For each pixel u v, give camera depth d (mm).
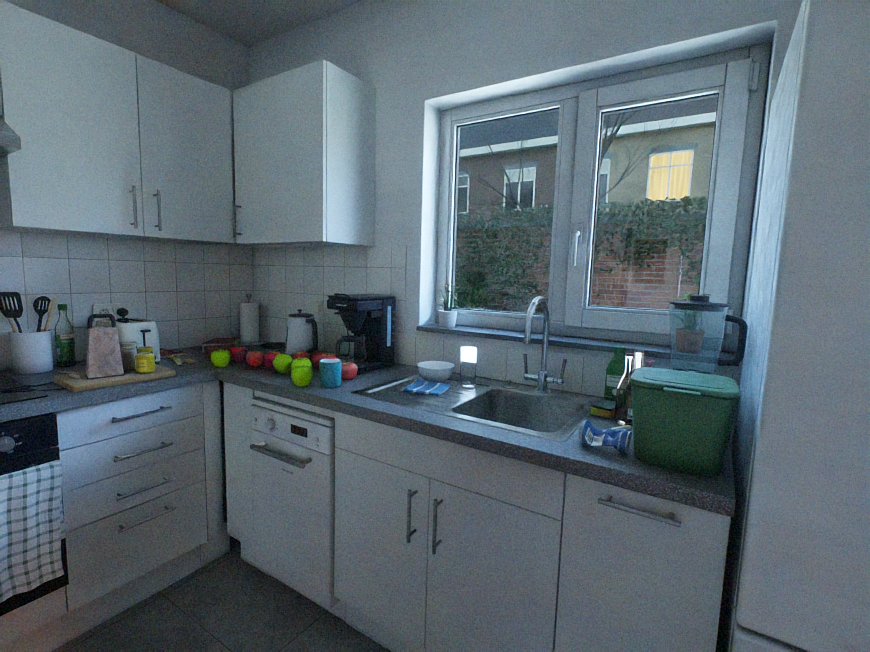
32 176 1521
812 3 710
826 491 749
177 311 2293
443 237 2054
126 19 1996
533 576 1169
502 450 1145
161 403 1705
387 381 1722
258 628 1648
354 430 1487
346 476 1526
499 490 1204
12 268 1742
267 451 1640
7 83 1449
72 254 1899
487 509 1229
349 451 1514
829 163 713
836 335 726
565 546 1114
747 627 829
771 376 778
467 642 1304
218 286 2469
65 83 1574
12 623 1383
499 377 1807
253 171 2054
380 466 1436
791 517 778
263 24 2266
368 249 2133
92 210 1674
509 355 1774
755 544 810
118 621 1664
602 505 1055
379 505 1452
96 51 1642
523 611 1194
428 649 1388
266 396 1744
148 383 1622
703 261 1489
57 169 1576
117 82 1706
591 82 1648
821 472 751
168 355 2100
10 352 1693
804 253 739
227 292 2518
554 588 1140
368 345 1970
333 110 1826
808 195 730
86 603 1607
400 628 1446
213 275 2439
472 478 1248
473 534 1261
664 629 1002
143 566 1702
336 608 1712
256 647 1565
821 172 719
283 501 1704
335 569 1597
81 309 1943
